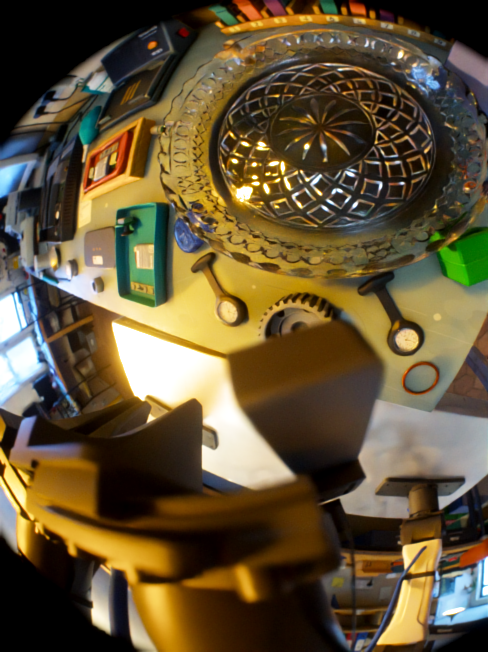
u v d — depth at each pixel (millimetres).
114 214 217
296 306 176
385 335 195
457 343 173
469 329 163
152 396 413
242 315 221
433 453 266
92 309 1849
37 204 233
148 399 408
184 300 244
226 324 231
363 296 185
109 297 293
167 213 196
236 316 222
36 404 1377
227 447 404
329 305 199
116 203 208
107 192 203
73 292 341
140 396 437
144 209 201
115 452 52
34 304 1042
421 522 217
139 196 196
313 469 51
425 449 266
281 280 201
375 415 263
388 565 669
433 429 247
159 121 138
